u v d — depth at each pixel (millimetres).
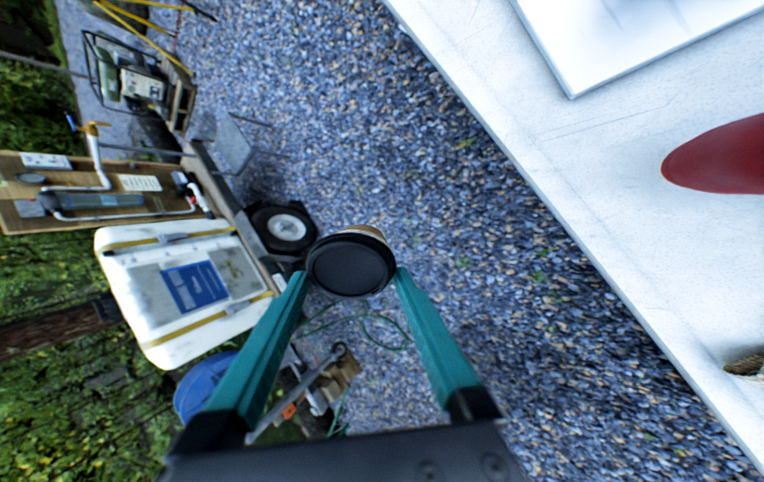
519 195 793
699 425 692
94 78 2042
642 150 160
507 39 186
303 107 1290
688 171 110
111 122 4451
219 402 64
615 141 167
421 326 96
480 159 837
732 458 667
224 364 1098
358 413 1924
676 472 751
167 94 2092
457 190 915
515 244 846
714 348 167
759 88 129
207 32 1640
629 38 142
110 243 888
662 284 174
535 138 194
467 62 206
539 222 785
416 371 1363
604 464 889
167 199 1325
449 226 982
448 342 86
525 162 202
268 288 1242
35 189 970
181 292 950
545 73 178
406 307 117
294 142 1411
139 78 1772
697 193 152
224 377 72
